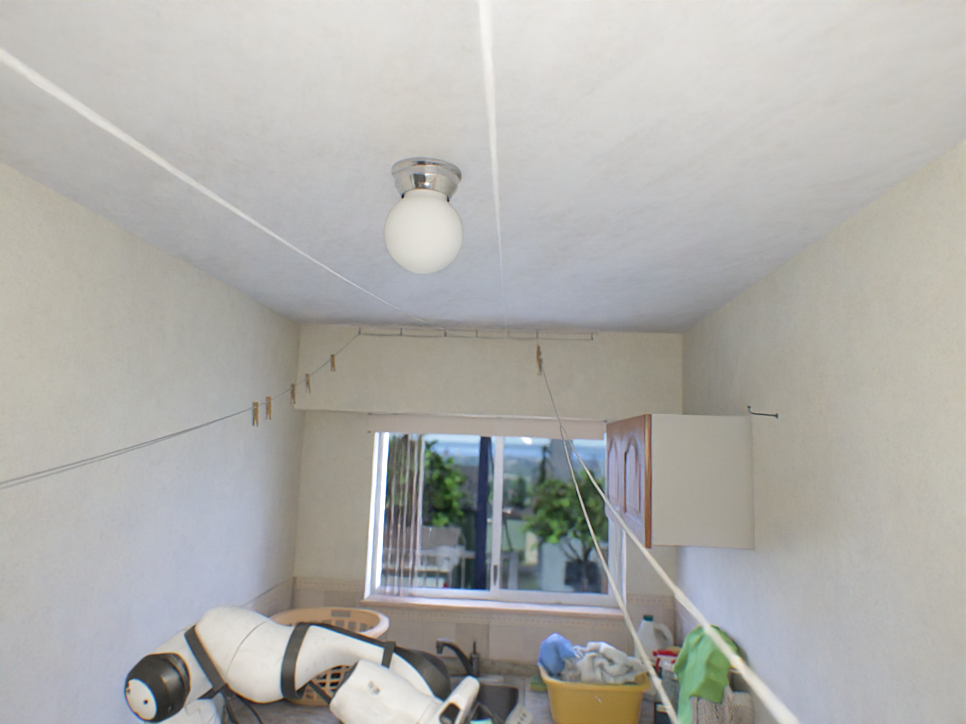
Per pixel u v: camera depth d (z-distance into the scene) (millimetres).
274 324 2624
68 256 1444
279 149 1153
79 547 1507
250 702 2430
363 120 1036
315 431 3012
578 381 2815
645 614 2718
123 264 1638
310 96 970
